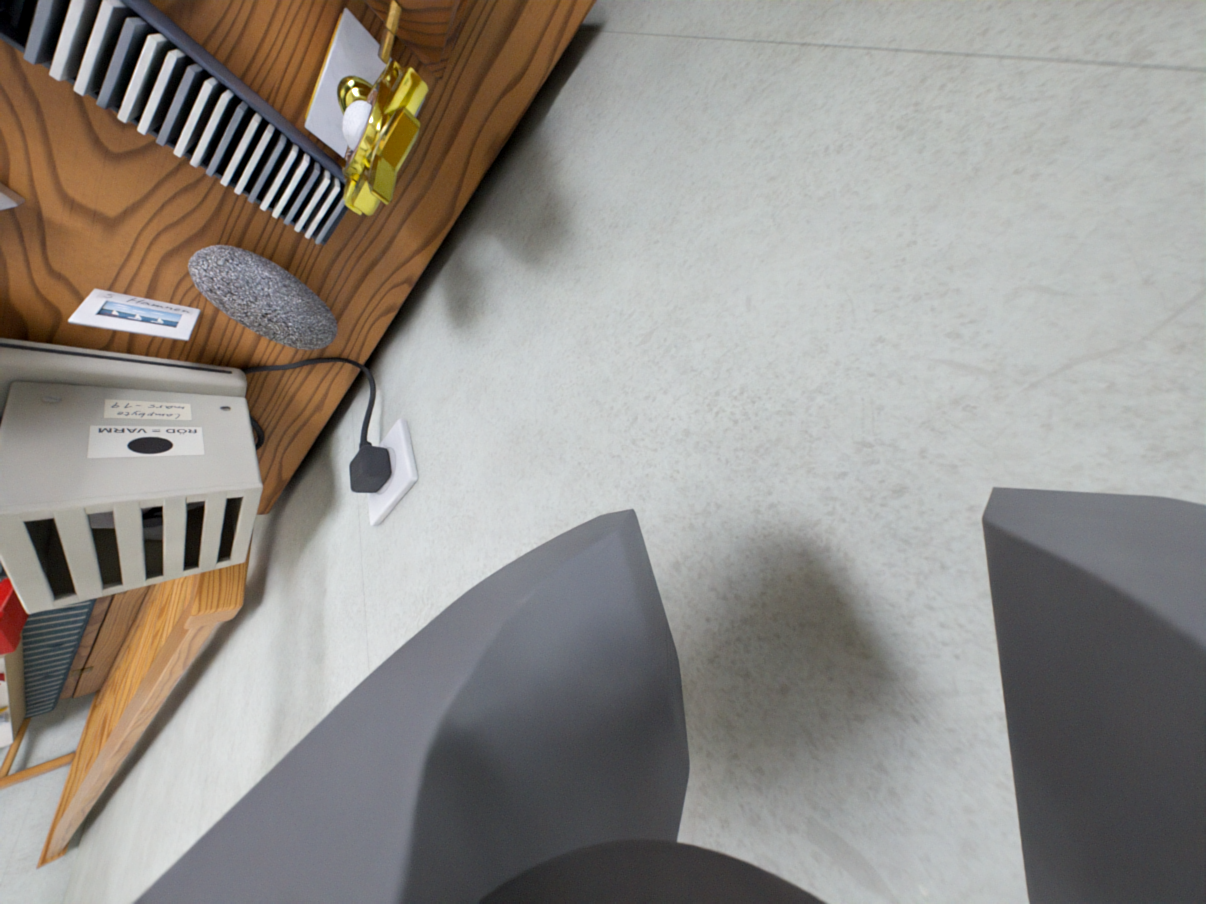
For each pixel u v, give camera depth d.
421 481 0.263
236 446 0.266
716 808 0.104
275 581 0.430
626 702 0.058
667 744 0.067
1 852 0.901
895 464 0.098
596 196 0.213
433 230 0.300
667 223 0.172
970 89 0.108
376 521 0.281
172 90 0.171
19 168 0.179
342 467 0.379
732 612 0.114
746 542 0.116
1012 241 0.094
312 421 0.390
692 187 0.167
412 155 0.254
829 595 0.100
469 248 0.310
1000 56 0.105
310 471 0.450
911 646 0.088
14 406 0.200
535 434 0.195
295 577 0.388
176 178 0.208
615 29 0.246
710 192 0.160
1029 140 0.097
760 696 0.104
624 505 0.149
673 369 0.150
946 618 0.085
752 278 0.137
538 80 0.257
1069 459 0.079
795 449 0.114
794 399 0.118
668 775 0.065
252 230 0.242
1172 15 0.086
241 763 0.354
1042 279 0.089
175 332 0.236
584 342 0.188
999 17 0.108
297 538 0.417
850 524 0.101
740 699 0.107
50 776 1.011
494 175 0.314
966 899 0.074
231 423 0.276
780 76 0.152
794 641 0.102
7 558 0.189
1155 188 0.081
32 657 0.817
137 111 0.166
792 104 0.145
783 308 0.127
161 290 0.243
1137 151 0.084
